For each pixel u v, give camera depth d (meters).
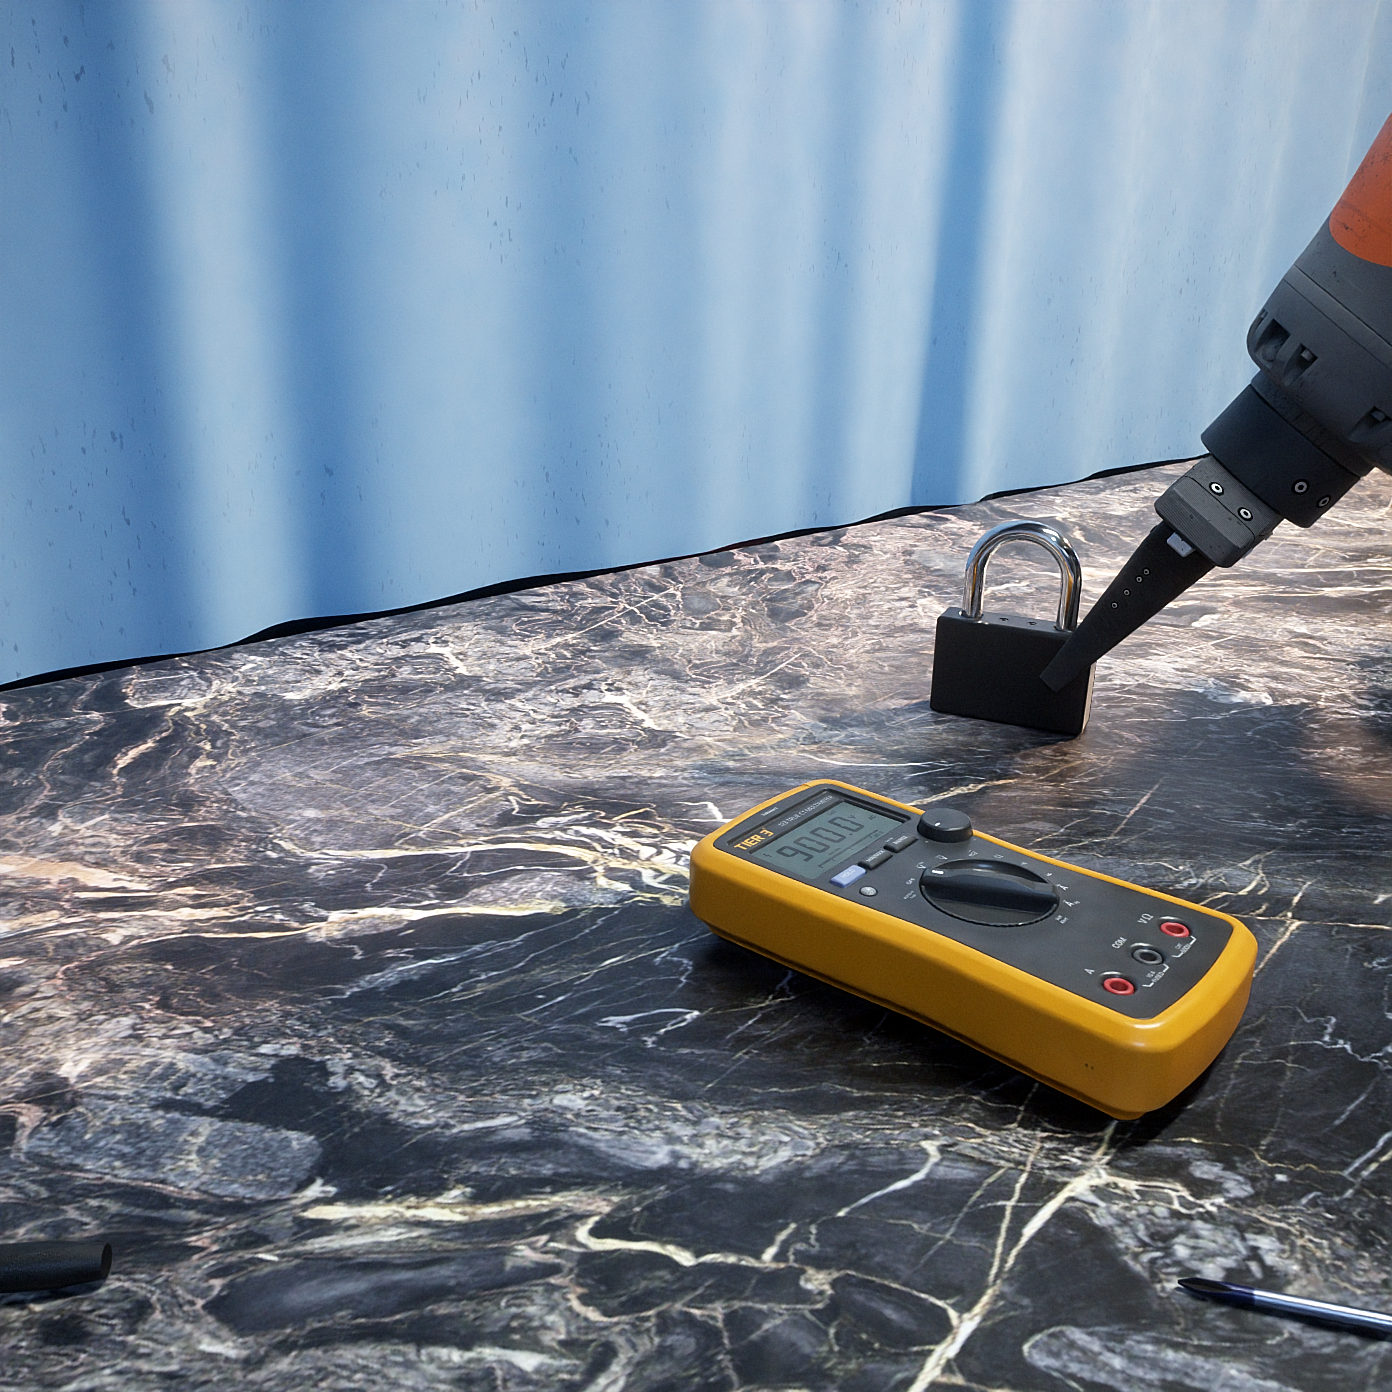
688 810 0.554
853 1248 0.326
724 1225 0.333
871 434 1.022
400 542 0.798
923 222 1.005
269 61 0.683
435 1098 0.378
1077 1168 0.354
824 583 0.874
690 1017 0.416
